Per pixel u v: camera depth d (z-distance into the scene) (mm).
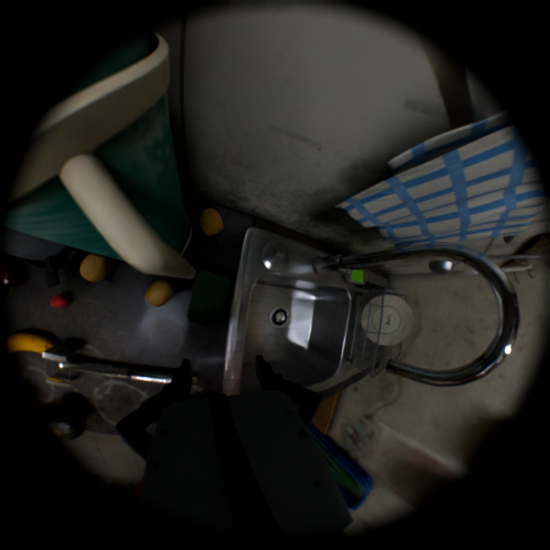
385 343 353
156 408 62
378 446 371
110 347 139
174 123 88
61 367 72
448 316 362
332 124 89
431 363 366
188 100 68
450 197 76
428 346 401
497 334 55
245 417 63
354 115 75
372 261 227
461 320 313
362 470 340
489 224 78
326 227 298
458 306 334
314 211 245
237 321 257
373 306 415
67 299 103
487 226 83
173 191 90
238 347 252
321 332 508
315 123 91
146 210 68
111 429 98
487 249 165
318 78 53
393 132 77
